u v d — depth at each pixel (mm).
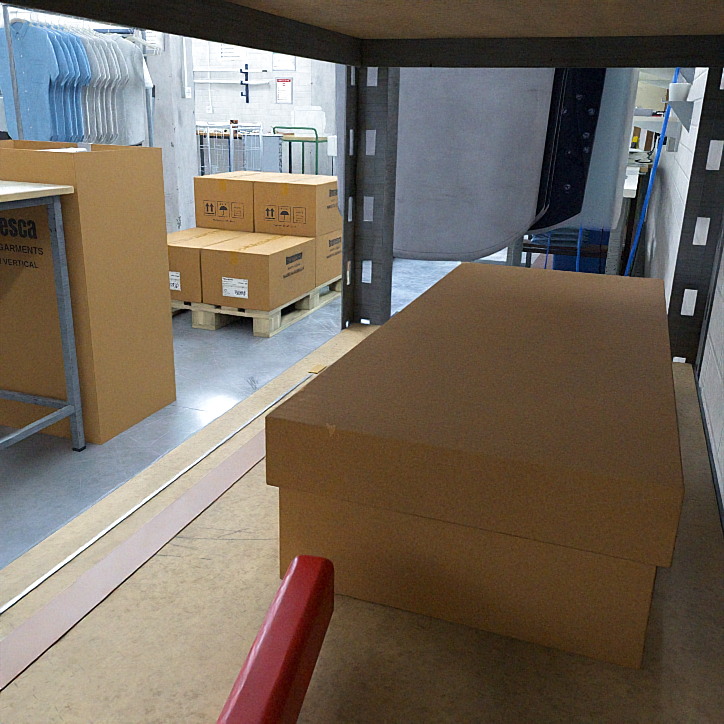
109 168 2497
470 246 1299
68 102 4863
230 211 4471
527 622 369
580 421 385
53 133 4829
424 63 810
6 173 2444
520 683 346
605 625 355
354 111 845
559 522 342
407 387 426
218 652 361
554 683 347
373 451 365
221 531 463
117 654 358
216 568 426
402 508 369
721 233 752
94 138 5159
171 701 331
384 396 412
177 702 330
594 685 347
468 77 1225
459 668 354
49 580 412
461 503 357
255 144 7021
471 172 1265
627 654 355
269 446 386
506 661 360
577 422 384
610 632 355
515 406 403
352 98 834
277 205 4351
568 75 1518
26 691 335
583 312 599
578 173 1572
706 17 591
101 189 2473
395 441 360
